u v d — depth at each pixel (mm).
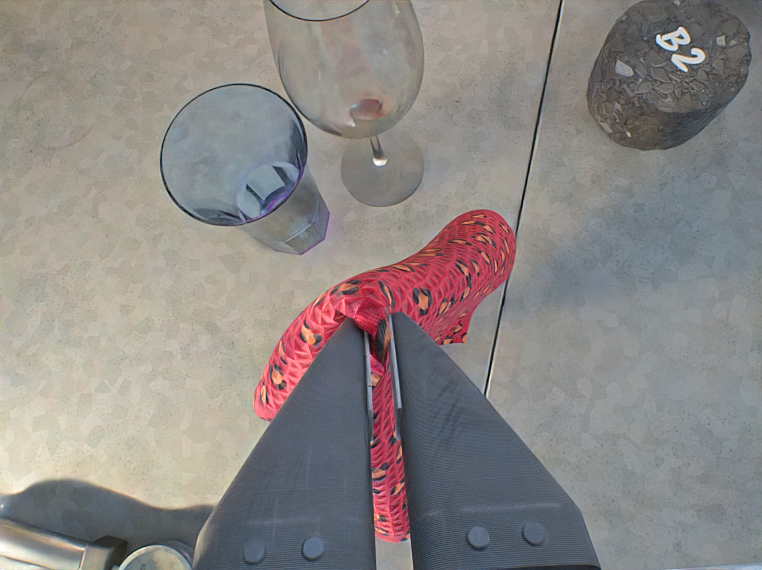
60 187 481
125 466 429
